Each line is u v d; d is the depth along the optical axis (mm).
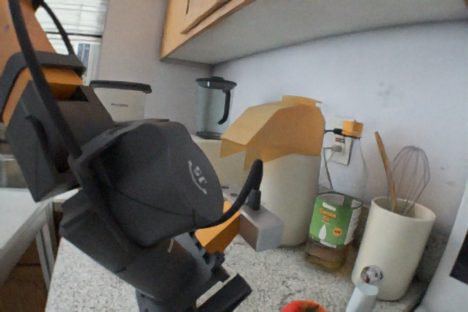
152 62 1192
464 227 287
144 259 171
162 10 1148
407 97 447
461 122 348
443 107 378
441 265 307
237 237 539
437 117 391
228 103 782
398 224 321
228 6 505
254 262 446
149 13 1122
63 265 336
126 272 167
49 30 953
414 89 431
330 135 643
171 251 192
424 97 413
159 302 195
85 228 144
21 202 424
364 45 534
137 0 1077
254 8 519
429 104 404
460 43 333
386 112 495
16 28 100
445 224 369
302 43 731
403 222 317
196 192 140
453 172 362
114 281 333
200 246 233
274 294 358
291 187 487
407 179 449
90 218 145
